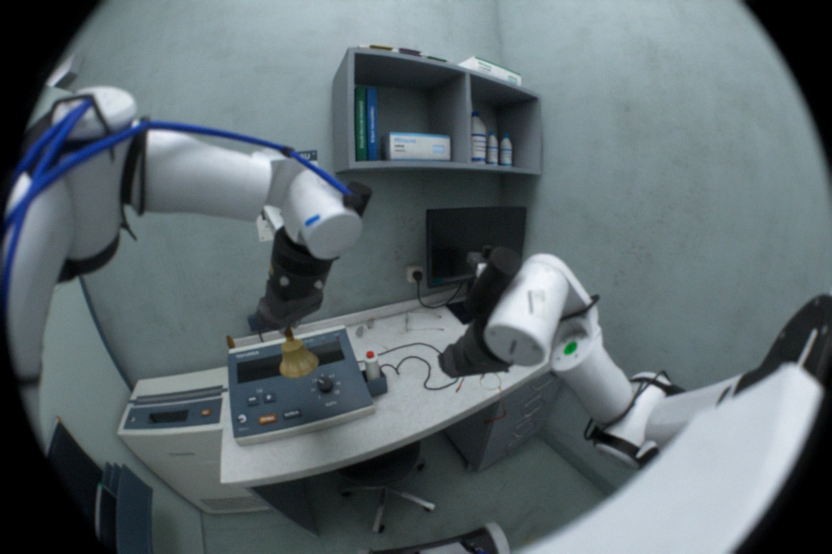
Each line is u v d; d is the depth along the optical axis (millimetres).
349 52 502
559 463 1023
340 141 683
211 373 749
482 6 809
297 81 657
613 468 749
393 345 916
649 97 477
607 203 755
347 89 543
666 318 599
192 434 484
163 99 422
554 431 1115
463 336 372
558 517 721
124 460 275
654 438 172
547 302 223
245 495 641
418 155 783
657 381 228
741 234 318
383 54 543
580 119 749
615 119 624
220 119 577
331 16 595
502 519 782
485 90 835
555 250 1018
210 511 563
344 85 567
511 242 1083
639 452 182
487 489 956
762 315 251
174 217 595
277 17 506
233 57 504
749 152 221
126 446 330
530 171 933
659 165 537
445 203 1098
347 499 901
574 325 272
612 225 755
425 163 720
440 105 836
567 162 864
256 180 189
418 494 954
